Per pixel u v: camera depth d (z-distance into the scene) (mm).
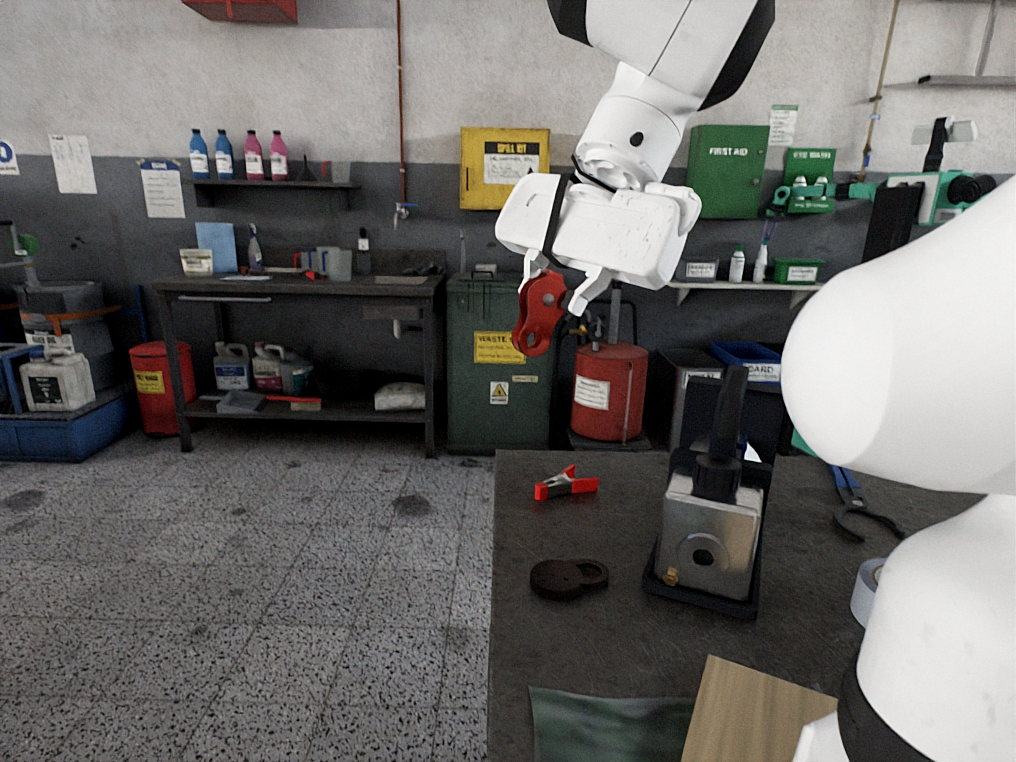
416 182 3173
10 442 2847
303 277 3023
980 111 3033
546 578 660
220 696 1528
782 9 2905
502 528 787
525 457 1016
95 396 3113
